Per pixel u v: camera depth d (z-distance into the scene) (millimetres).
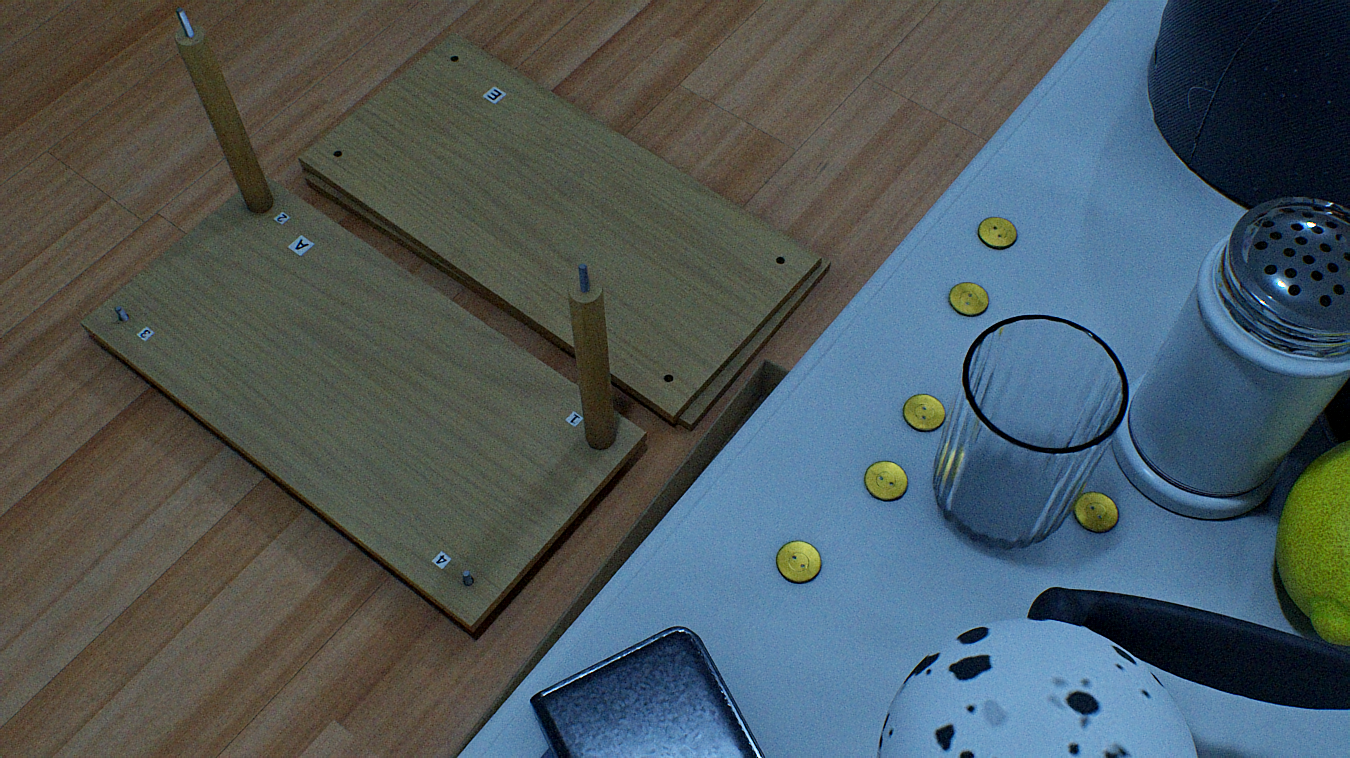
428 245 1590
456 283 1600
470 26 1829
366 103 1711
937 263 690
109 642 1365
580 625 590
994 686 430
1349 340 500
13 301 1590
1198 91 690
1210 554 603
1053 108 746
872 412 643
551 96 1716
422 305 1527
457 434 1438
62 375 1535
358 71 1785
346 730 1315
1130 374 654
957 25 1824
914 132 1722
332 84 1773
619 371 1495
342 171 1652
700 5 1848
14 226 1650
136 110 1751
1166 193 713
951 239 698
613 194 1630
